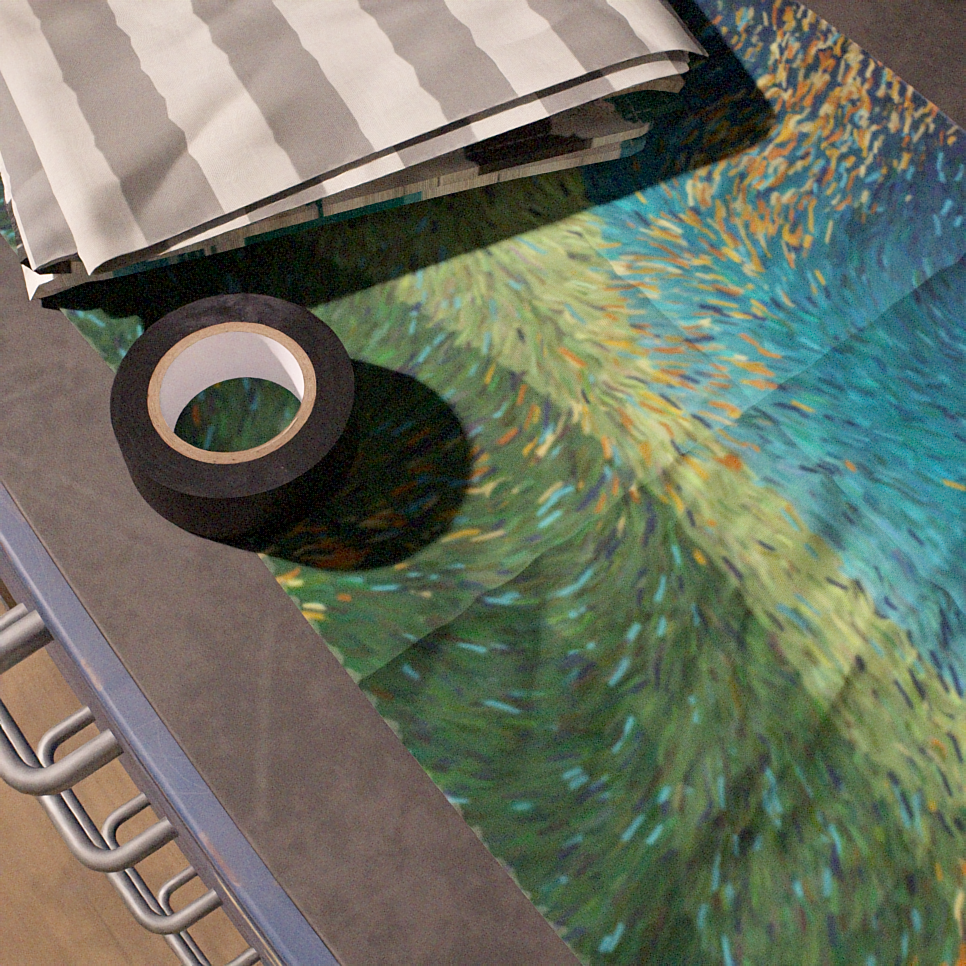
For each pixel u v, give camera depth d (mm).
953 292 338
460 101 339
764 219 350
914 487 308
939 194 356
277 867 264
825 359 326
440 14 356
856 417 318
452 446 313
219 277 339
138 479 296
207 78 343
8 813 1171
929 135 367
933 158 363
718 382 323
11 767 438
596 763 275
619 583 296
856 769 273
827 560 298
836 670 285
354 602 293
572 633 290
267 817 269
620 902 260
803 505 305
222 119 335
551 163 350
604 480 309
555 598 294
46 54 349
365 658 286
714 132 366
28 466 311
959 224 350
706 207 351
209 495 285
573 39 351
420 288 337
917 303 335
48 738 680
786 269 341
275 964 398
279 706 282
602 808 270
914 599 293
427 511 305
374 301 335
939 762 274
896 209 352
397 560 298
